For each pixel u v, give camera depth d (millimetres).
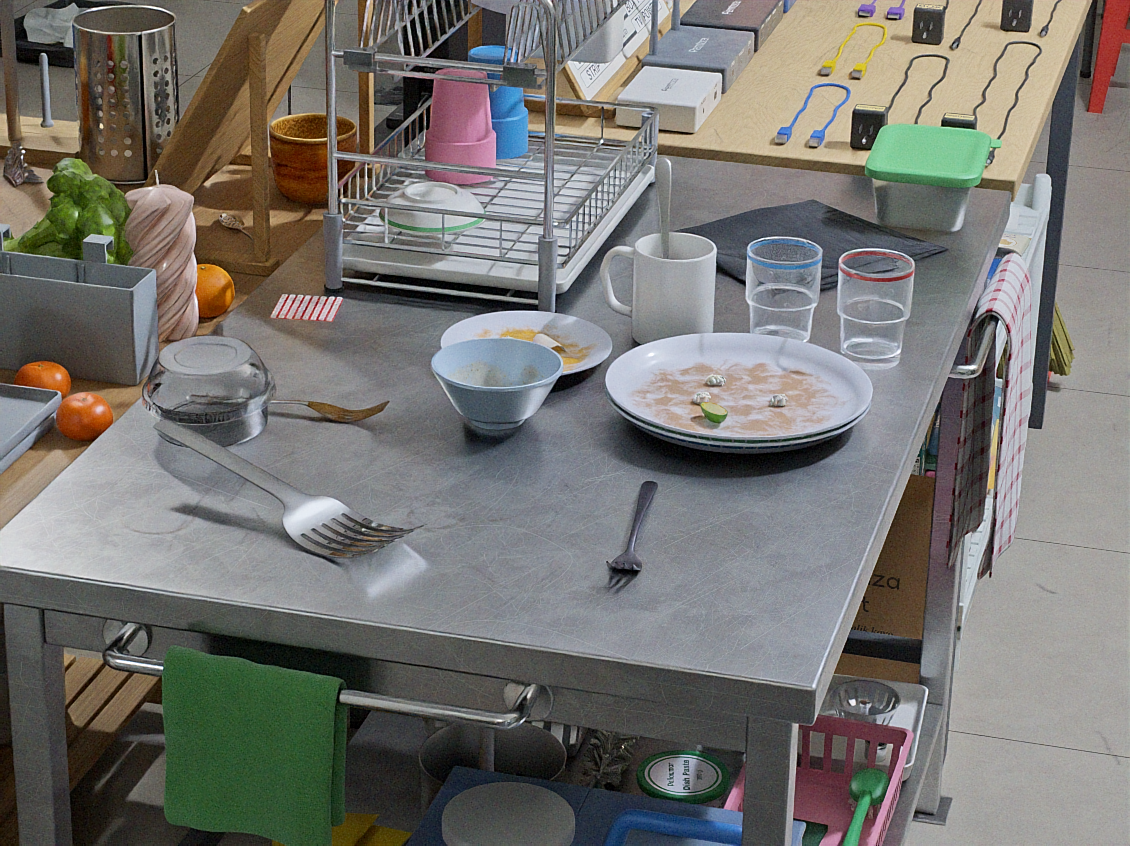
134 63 3169
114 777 3479
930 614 3322
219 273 2840
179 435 2381
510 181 2985
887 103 3444
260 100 2891
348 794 3150
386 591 2218
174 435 2381
